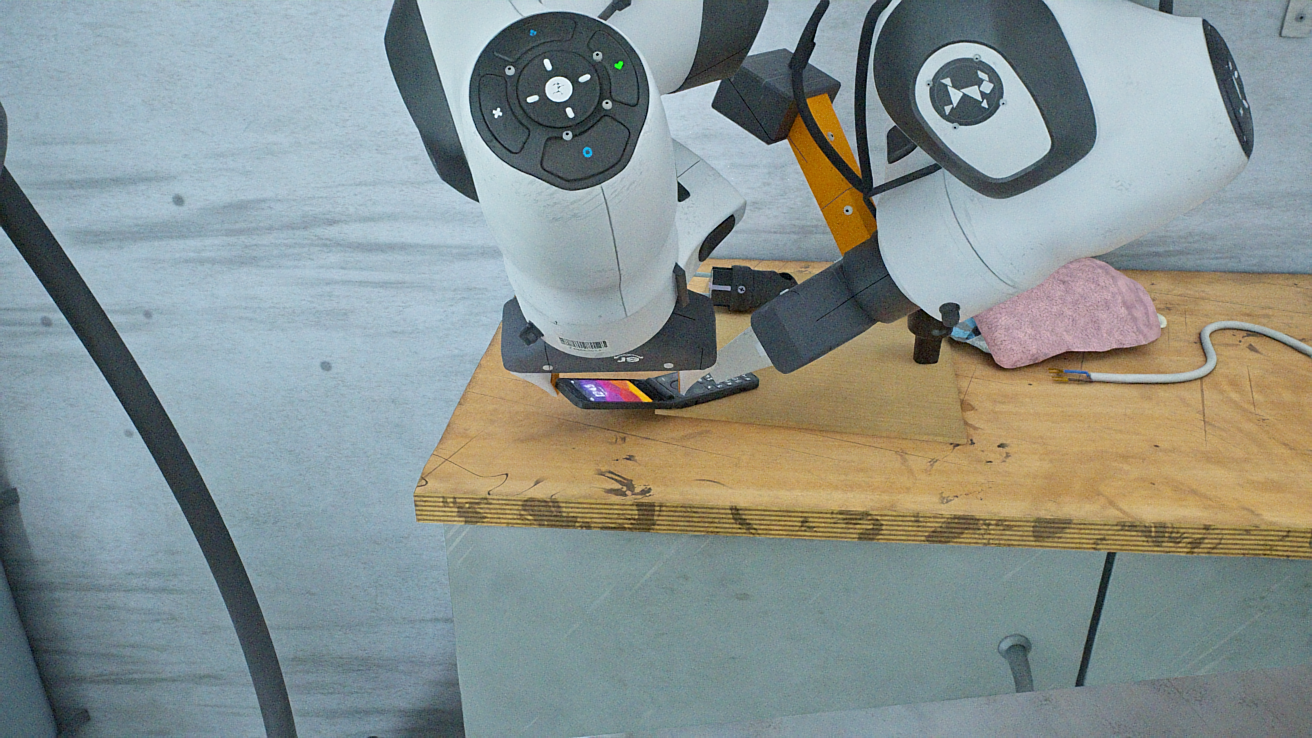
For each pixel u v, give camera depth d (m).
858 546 0.619
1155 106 0.439
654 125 0.382
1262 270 0.960
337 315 1.047
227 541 0.200
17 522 1.194
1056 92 0.435
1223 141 0.437
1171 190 0.457
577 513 0.598
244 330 1.062
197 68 0.945
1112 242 0.489
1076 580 0.619
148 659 1.275
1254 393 0.724
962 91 0.445
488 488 0.604
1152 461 0.636
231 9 0.919
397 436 1.106
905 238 0.532
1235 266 0.960
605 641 0.665
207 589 1.219
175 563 1.205
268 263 1.027
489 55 0.377
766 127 0.568
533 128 0.370
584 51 0.377
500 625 0.666
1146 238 0.954
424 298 1.032
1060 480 0.615
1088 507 0.588
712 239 0.528
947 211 0.514
